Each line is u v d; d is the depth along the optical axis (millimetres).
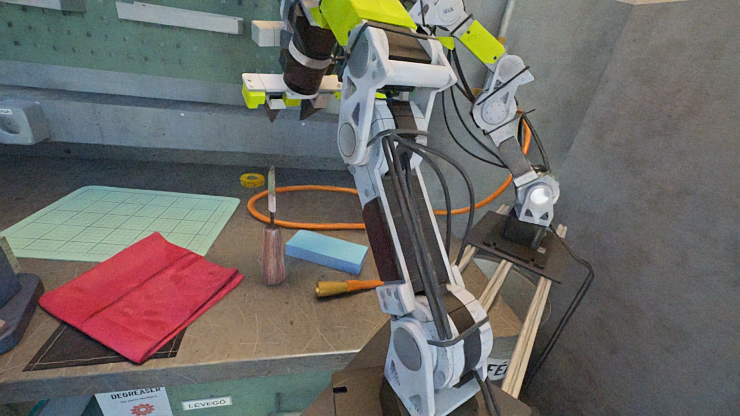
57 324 421
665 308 891
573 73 1060
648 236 937
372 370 383
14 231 569
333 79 498
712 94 799
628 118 1000
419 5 552
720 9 787
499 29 944
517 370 431
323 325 476
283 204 790
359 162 303
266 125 830
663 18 909
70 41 744
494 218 815
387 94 314
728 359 761
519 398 1372
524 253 665
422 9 552
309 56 401
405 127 283
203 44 799
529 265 644
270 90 435
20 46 731
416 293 296
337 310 506
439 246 308
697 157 827
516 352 453
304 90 446
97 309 432
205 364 400
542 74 1040
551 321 1281
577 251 1170
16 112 663
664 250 896
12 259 441
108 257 541
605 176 1070
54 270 503
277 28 435
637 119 973
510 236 701
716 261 786
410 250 289
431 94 299
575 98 1107
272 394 524
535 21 953
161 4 745
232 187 835
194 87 859
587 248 1130
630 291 984
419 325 266
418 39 290
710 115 802
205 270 535
